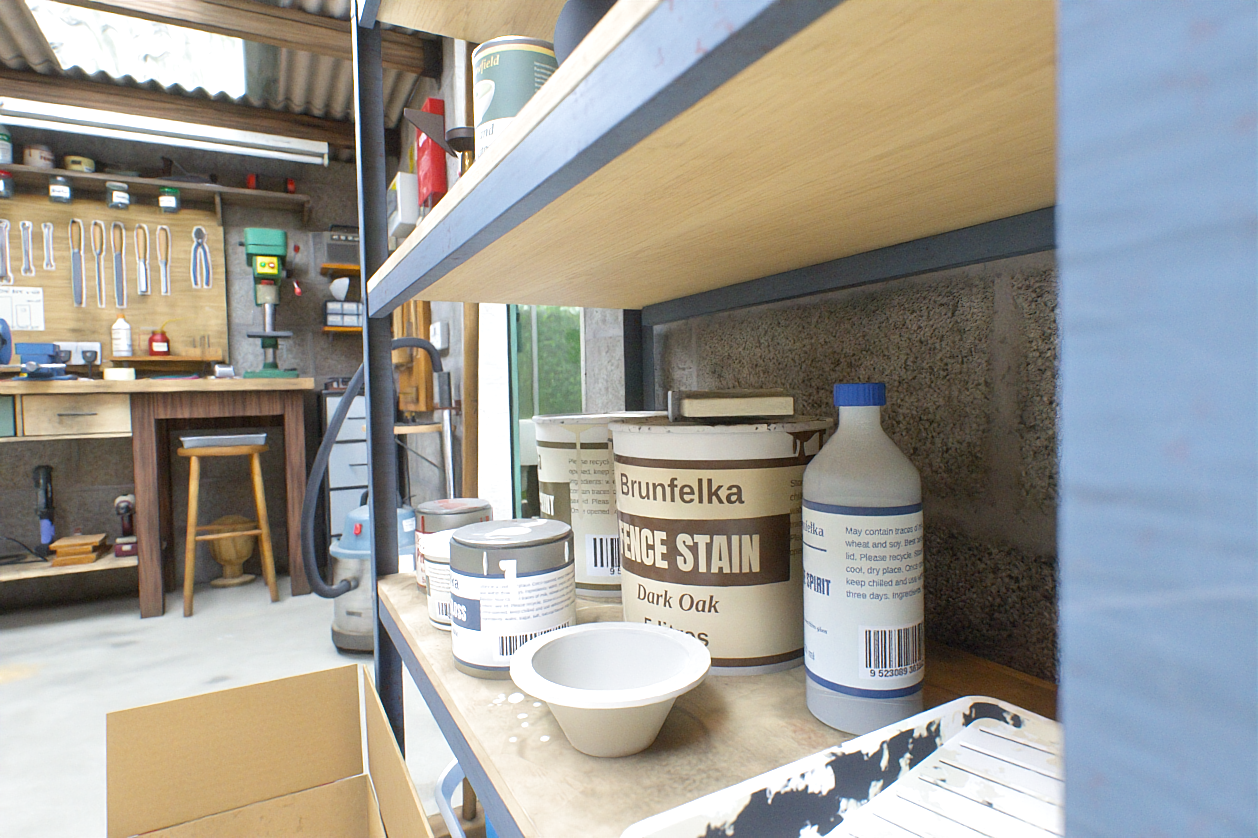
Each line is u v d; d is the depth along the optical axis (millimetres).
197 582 2954
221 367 2787
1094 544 110
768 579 545
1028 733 379
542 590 558
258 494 2626
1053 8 234
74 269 2669
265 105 2654
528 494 3511
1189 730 99
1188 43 96
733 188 434
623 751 429
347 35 2075
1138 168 102
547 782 405
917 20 239
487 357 2119
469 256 487
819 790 337
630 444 581
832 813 342
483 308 2111
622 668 501
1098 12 106
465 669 564
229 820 825
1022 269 557
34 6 1976
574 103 286
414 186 2563
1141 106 102
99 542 2478
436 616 674
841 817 345
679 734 458
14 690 1879
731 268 721
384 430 886
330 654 2089
